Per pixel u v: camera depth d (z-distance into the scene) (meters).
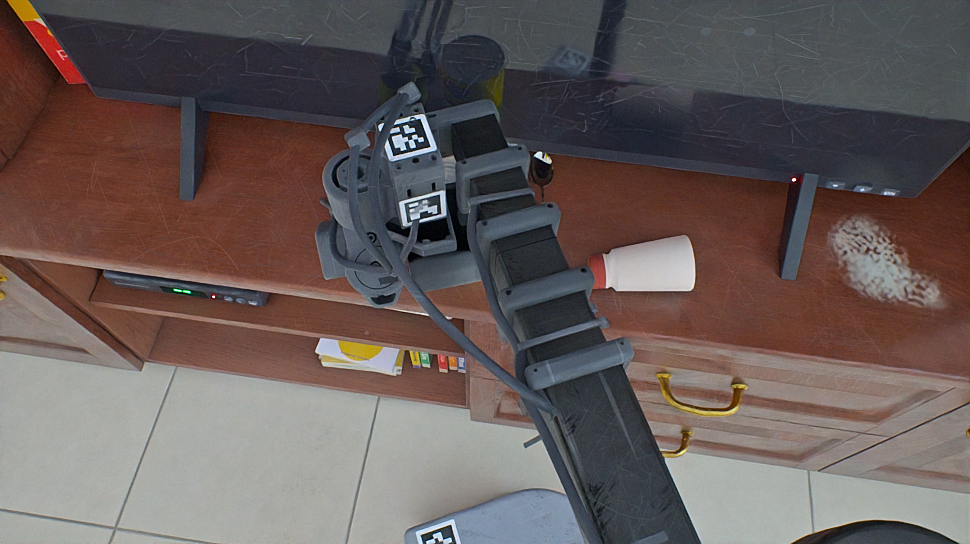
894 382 0.772
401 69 0.689
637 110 0.691
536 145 0.765
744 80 0.636
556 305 0.371
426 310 0.333
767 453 1.112
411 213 0.439
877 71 0.604
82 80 0.886
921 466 1.037
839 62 0.601
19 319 1.047
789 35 0.584
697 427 1.029
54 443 1.223
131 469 1.203
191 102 0.780
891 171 0.716
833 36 0.578
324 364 1.198
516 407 1.083
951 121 0.643
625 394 0.346
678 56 0.622
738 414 0.946
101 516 1.166
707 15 0.578
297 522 1.165
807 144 0.699
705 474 1.212
